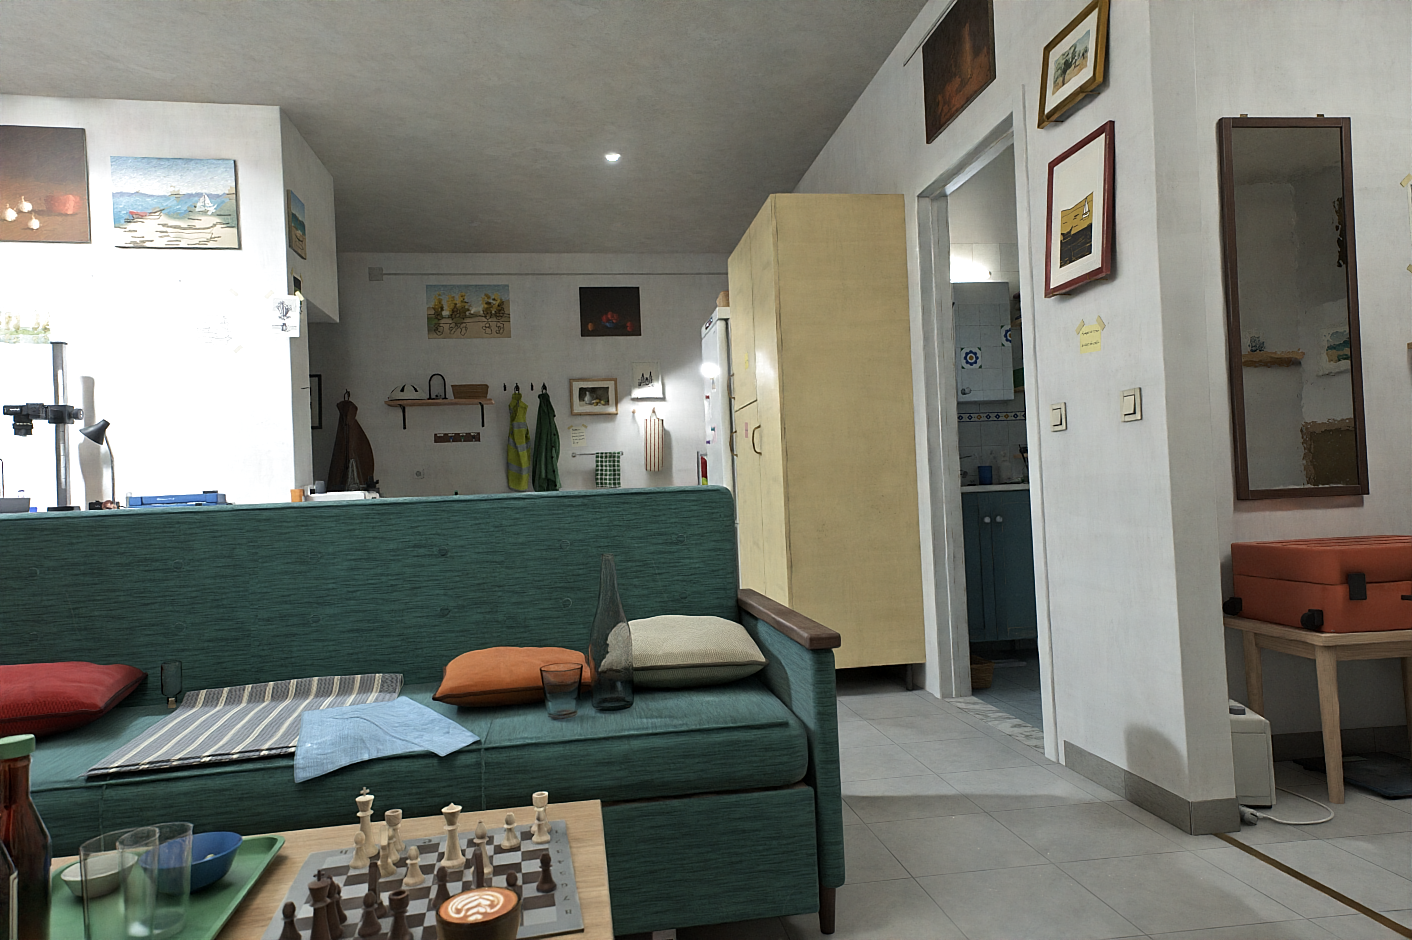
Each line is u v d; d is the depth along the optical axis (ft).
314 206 15.596
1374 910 5.982
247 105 13.857
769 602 7.368
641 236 21.469
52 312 13.366
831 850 5.702
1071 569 8.781
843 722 10.997
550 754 5.413
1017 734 10.162
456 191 17.911
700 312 23.143
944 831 7.466
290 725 5.927
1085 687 8.634
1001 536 13.810
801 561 12.259
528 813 4.206
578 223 20.265
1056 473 8.978
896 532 12.474
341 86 13.346
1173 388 7.344
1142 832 7.325
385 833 3.569
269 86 13.289
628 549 7.758
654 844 5.489
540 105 14.186
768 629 6.985
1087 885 6.415
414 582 7.487
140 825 5.056
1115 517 8.047
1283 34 9.256
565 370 22.581
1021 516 13.896
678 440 22.958
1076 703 8.801
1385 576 7.834
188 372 13.615
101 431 12.241
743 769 5.567
